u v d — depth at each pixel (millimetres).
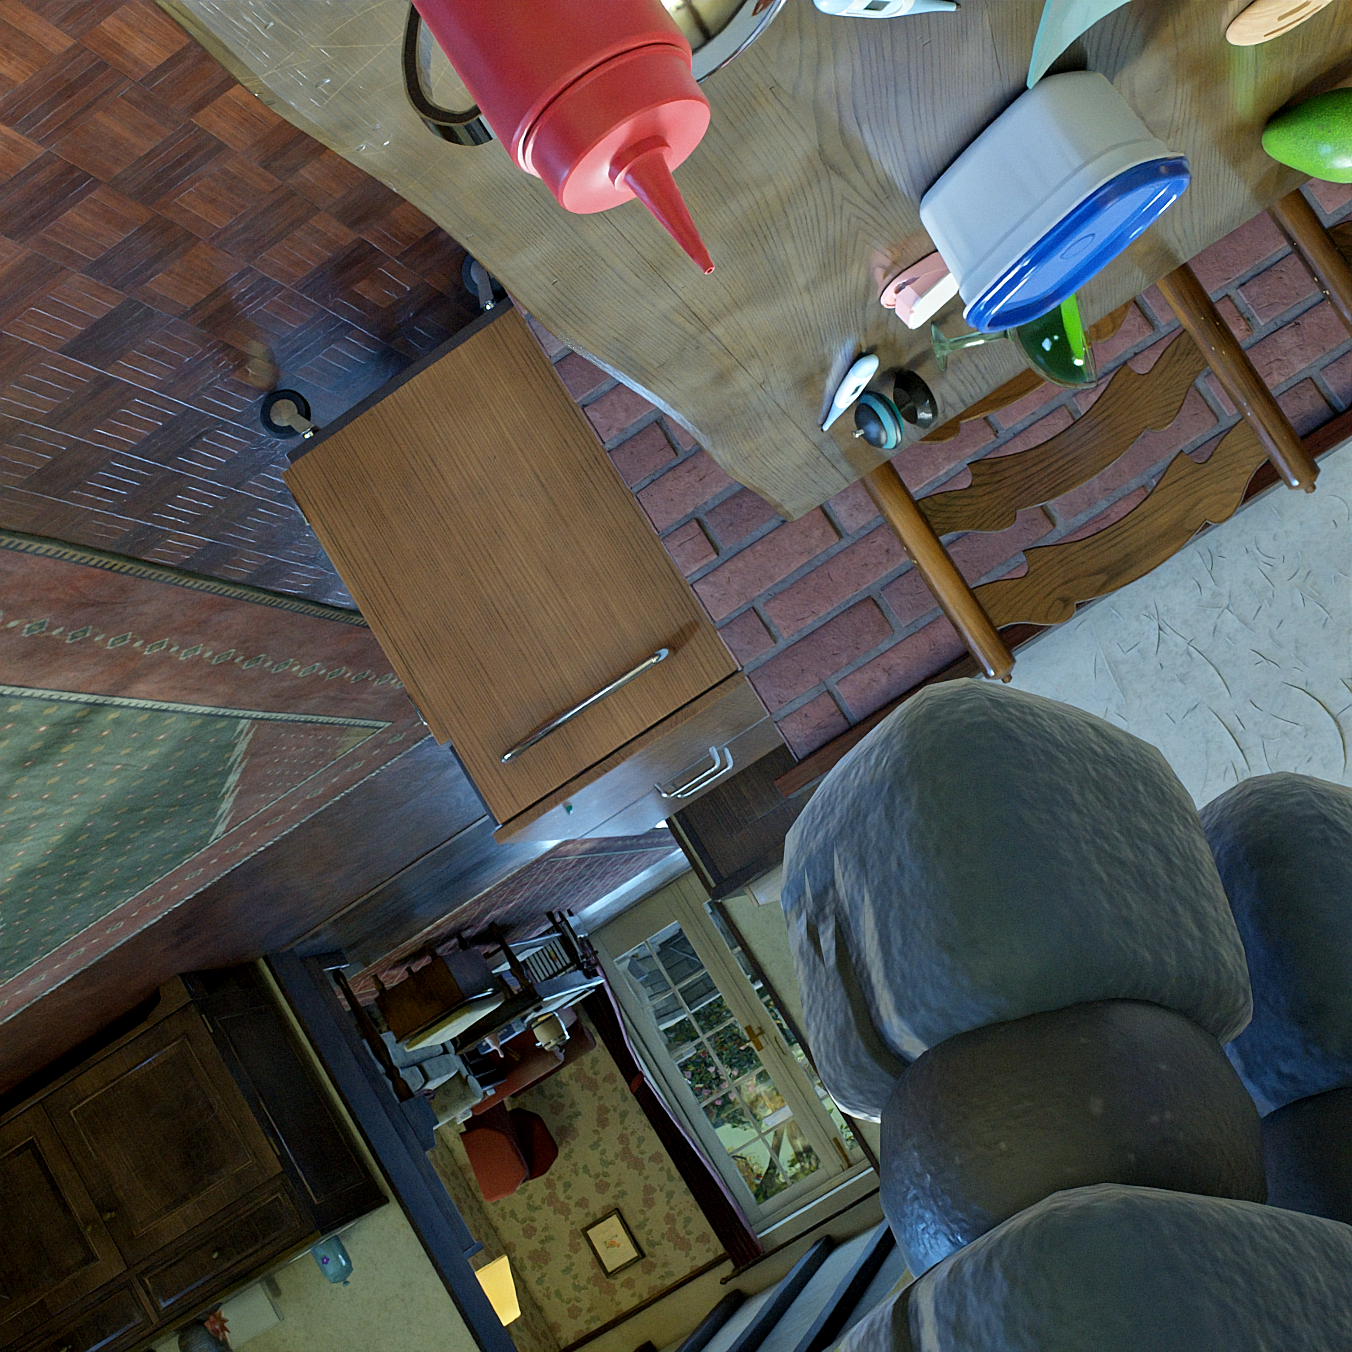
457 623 2771
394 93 773
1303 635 2388
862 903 81
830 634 2497
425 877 7258
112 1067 6367
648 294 1107
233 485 3106
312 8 694
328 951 7540
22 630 3146
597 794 2825
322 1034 6891
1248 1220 70
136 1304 6301
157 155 2184
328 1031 6945
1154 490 2021
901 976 78
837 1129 11960
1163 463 2417
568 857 8784
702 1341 10770
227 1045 6355
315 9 696
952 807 79
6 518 2775
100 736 3816
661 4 508
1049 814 79
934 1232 75
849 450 1672
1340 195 2382
